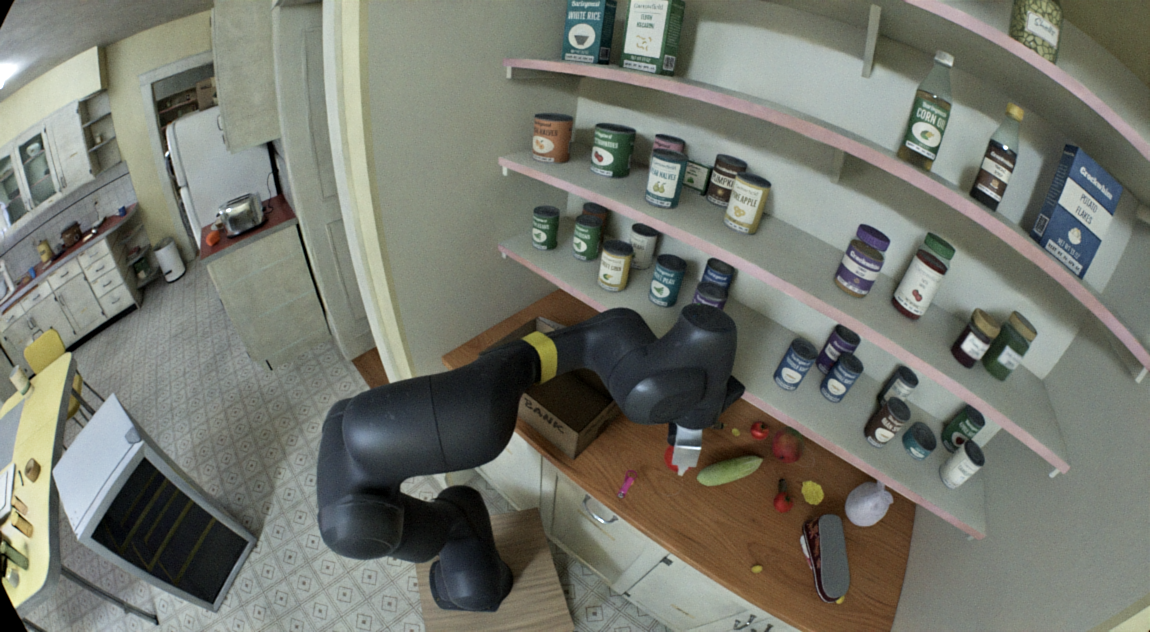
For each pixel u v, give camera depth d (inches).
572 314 54.97
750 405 44.51
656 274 36.85
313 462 60.48
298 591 39.76
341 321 77.42
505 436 15.03
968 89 16.59
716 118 33.52
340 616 39.15
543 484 43.89
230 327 83.15
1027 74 8.81
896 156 19.15
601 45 30.42
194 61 71.12
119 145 58.18
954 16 9.65
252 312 66.15
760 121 30.83
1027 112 13.30
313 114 51.70
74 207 46.94
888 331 21.01
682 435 21.65
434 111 29.65
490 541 23.48
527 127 39.20
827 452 38.92
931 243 19.83
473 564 21.01
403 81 25.75
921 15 11.79
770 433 41.13
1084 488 7.99
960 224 21.65
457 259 40.81
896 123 22.52
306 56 44.49
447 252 39.19
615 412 39.84
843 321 22.28
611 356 18.91
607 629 46.27
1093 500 6.60
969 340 17.91
